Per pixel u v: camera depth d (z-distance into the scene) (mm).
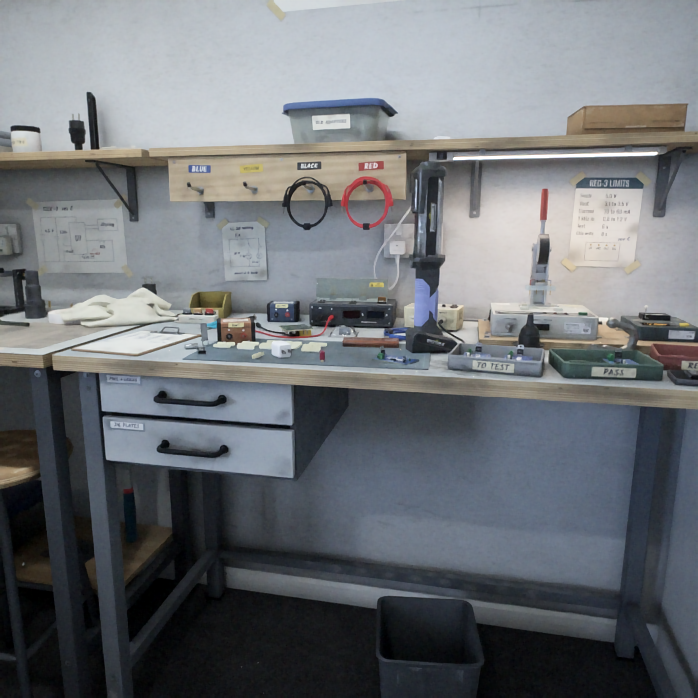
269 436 1082
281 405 1065
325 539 1761
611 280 1444
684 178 1366
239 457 1105
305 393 1138
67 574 1251
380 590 1744
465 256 1509
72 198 1722
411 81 1455
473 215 1479
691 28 1305
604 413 1510
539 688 1455
